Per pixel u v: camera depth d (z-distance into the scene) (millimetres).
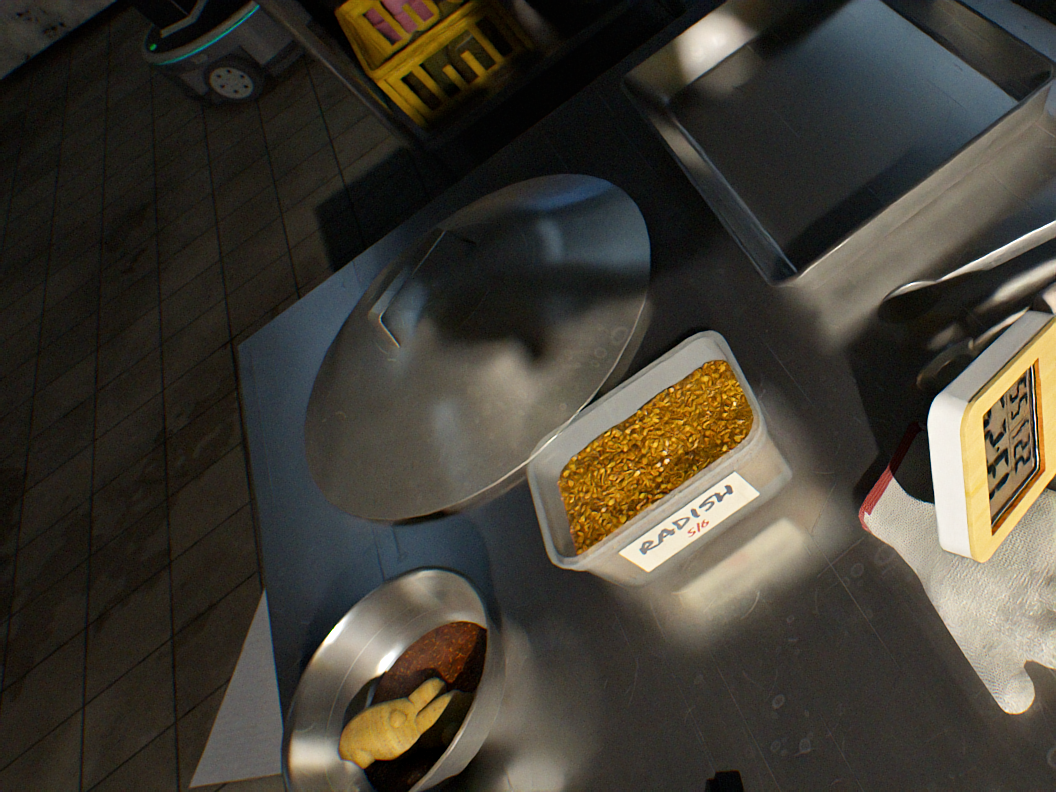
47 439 2642
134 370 2692
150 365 2677
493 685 639
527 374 812
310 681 676
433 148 2456
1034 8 2215
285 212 2916
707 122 990
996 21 920
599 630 679
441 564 767
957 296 740
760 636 632
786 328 784
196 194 3207
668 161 976
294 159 3102
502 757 647
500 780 638
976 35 875
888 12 990
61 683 2052
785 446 715
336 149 3038
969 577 580
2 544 2427
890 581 622
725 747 596
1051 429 600
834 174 872
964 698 563
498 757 648
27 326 3082
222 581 2059
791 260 827
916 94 897
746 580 660
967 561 587
